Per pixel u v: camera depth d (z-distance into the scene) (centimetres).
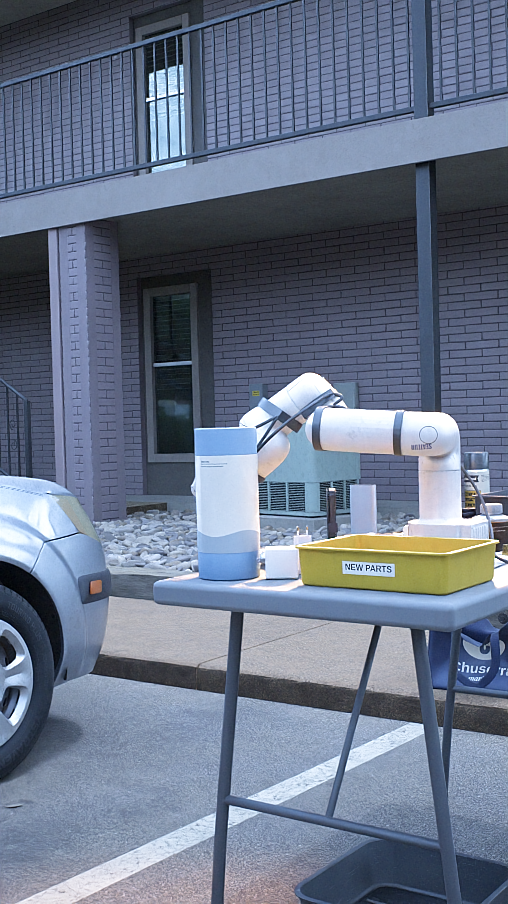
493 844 264.1
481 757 332.3
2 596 321.7
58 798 306.1
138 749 350.8
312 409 214.5
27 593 349.9
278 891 241.2
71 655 345.5
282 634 483.6
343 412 203.7
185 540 733.5
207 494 201.5
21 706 326.8
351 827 192.7
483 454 285.5
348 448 203.6
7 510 327.2
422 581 179.1
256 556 203.8
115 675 452.6
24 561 327.4
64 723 384.1
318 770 324.6
